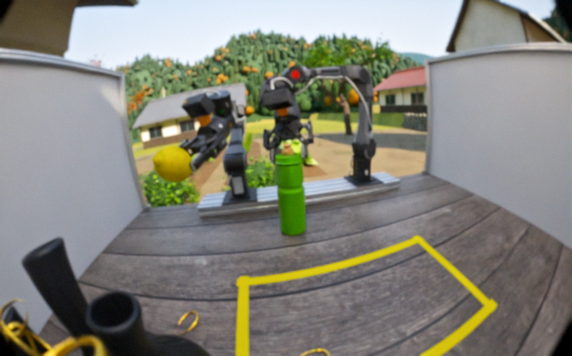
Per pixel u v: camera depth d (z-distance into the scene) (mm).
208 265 402
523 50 175
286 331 241
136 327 78
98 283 282
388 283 301
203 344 210
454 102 599
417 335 180
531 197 264
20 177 138
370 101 631
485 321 133
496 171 432
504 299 141
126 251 426
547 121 168
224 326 249
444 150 720
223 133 445
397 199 631
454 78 558
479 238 324
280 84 505
